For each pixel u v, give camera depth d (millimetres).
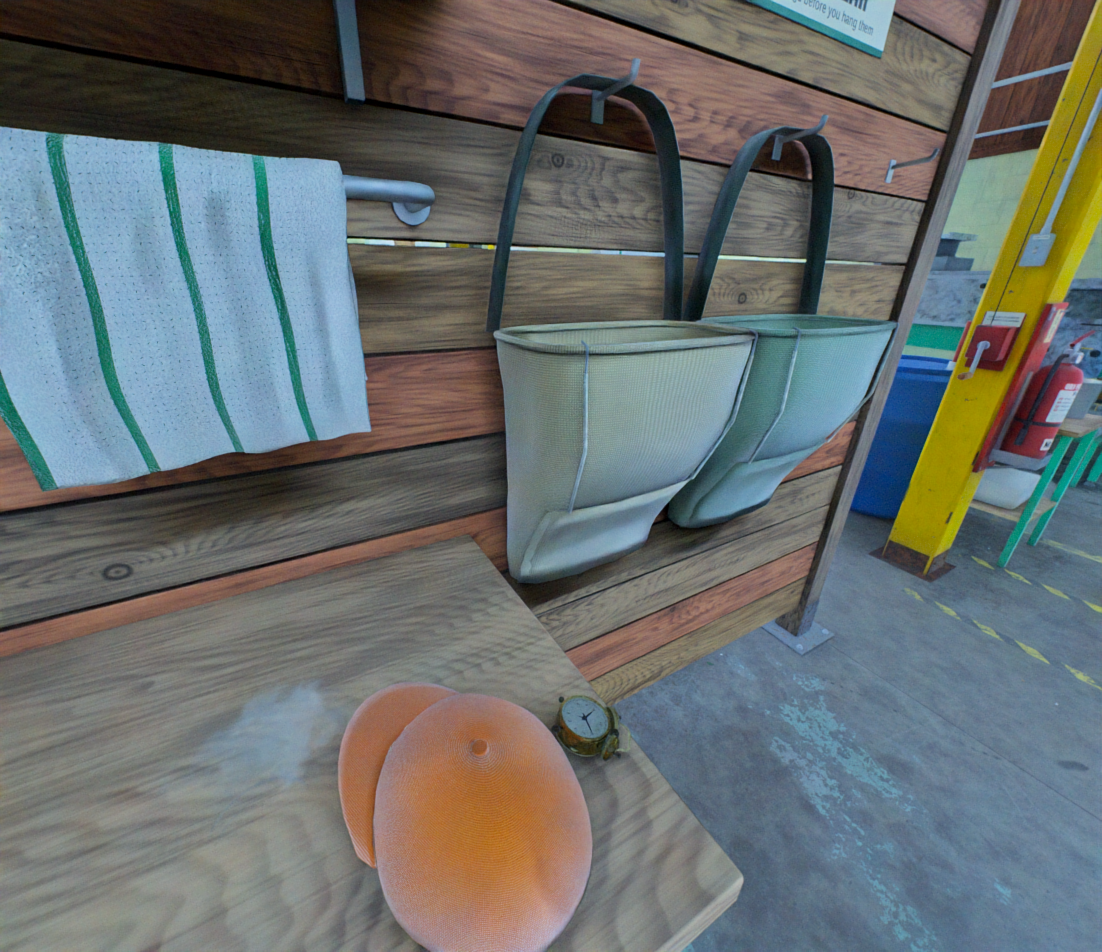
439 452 755
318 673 542
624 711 1455
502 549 898
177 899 345
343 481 693
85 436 441
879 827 1153
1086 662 1662
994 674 1607
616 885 356
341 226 486
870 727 1411
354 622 623
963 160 1156
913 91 1008
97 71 434
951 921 985
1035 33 3936
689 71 731
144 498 576
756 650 1700
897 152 1056
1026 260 1646
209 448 504
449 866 306
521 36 597
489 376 750
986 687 1555
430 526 799
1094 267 3865
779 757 1320
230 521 635
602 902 346
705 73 746
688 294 898
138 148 399
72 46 424
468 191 633
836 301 1147
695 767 1290
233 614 635
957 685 1561
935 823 1163
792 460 997
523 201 675
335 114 532
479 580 712
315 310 501
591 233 748
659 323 858
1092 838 1135
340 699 509
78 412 432
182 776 430
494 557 896
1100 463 3050
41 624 570
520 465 702
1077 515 2714
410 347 671
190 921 334
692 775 1269
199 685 525
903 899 1019
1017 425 1801
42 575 553
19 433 423
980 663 1653
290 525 678
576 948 322
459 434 761
